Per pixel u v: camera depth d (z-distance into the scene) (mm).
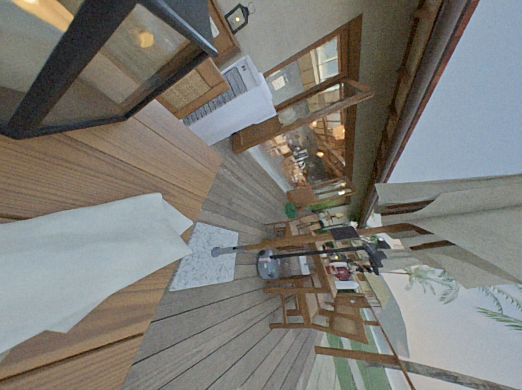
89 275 102
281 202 3761
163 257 152
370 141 3093
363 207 6302
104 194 159
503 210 452
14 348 89
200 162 340
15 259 80
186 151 312
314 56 5425
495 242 388
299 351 1515
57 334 103
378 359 1595
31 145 129
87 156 160
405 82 1622
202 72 462
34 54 107
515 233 395
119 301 135
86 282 101
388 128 2669
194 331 740
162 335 626
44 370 94
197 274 827
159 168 235
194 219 253
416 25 1583
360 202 6293
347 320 1284
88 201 146
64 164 142
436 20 1014
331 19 1506
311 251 1391
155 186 215
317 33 1591
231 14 1364
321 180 13027
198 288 854
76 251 100
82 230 117
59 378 97
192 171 302
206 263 911
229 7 1394
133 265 127
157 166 233
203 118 925
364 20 1527
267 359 1086
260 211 2235
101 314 123
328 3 1412
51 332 101
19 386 86
